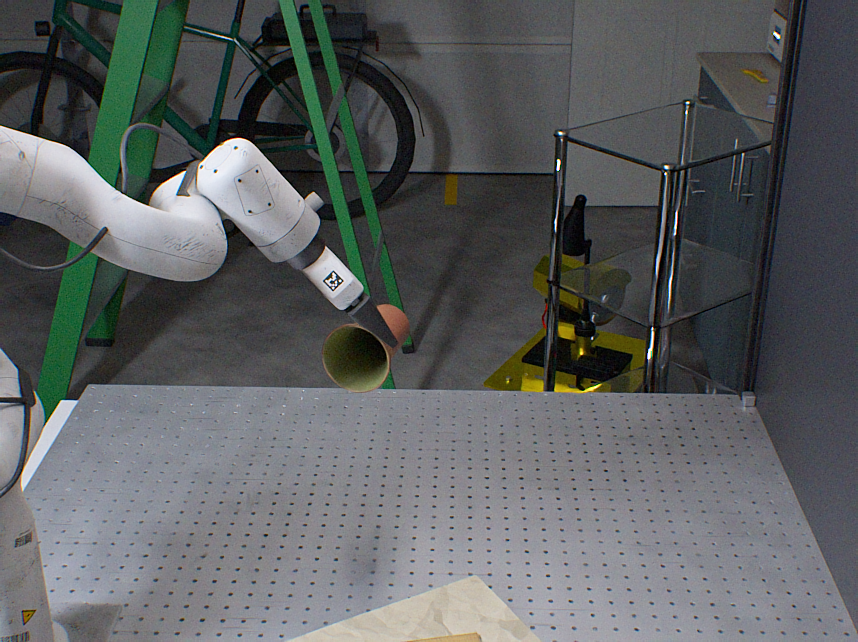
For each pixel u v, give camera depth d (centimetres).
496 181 516.2
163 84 325.3
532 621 144.0
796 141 170.8
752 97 308.8
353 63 437.2
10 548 126.1
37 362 359.7
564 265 313.0
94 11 498.3
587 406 192.2
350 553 156.3
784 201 176.7
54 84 512.2
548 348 242.5
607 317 310.4
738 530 161.1
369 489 170.1
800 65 169.4
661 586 150.1
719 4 449.8
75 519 163.2
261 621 143.9
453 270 425.5
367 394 195.7
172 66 326.3
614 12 450.8
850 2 147.9
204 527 161.6
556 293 237.2
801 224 167.7
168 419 188.2
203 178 126.8
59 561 154.7
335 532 160.6
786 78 171.2
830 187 154.8
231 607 146.3
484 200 493.7
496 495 168.8
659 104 466.1
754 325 188.1
